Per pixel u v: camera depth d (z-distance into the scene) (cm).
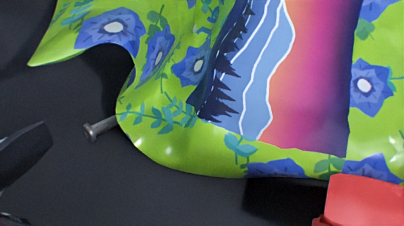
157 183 51.2
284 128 48.1
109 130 52.1
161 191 51.0
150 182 51.2
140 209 50.7
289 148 48.4
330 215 41.2
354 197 41.5
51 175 51.4
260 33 47.4
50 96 52.8
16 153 45.0
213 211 50.7
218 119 48.8
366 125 48.8
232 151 49.1
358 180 41.9
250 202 50.8
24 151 45.4
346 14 49.0
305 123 48.3
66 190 51.1
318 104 48.4
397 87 49.5
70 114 52.4
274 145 48.4
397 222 41.8
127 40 45.9
